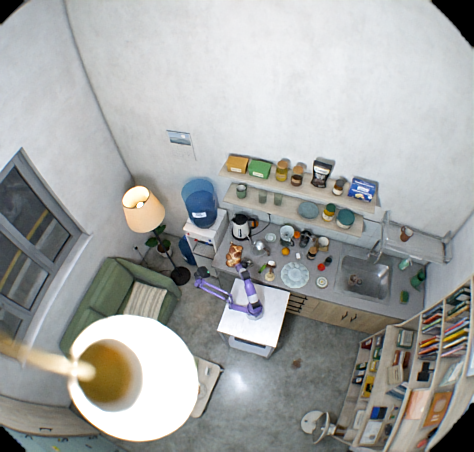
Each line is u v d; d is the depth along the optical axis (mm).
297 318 2808
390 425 1306
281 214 2006
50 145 1657
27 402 1587
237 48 1252
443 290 1581
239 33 1168
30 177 1639
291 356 2572
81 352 328
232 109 1626
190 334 2811
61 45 1345
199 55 1362
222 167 1923
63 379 2196
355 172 1644
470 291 1020
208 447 2049
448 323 1129
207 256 2679
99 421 315
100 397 289
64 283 2104
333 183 1751
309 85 1289
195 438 2118
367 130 1357
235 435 2120
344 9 840
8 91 1106
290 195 2093
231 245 2341
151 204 2003
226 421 2222
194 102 1680
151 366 360
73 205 2071
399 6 653
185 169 2324
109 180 2442
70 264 2198
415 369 1271
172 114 1837
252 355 2623
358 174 1646
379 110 1218
